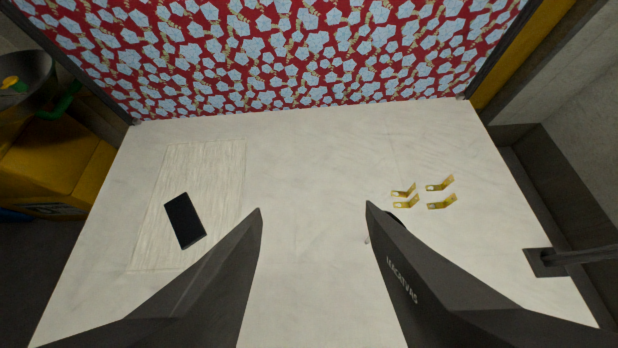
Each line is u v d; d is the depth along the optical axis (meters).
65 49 0.558
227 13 0.500
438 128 0.680
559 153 1.241
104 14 0.494
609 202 1.042
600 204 1.076
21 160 0.950
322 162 0.649
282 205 0.592
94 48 0.558
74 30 0.520
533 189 1.384
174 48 0.565
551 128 1.279
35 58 0.692
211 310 0.067
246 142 0.703
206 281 0.066
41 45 0.528
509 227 0.524
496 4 0.503
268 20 0.516
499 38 0.572
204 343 0.064
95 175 1.268
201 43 0.557
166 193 0.633
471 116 0.694
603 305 1.077
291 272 0.509
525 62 1.050
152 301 0.061
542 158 1.335
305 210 0.581
